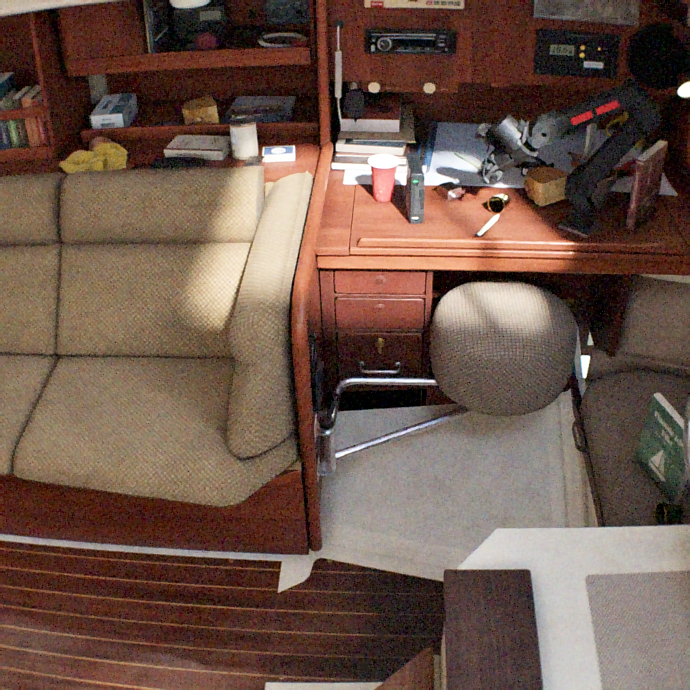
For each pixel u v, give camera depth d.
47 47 2.173
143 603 1.960
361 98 2.246
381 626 1.905
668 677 1.119
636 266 1.924
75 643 1.853
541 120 1.838
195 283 2.085
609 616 1.222
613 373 2.168
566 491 2.089
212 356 2.080
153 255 2.106
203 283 2.084
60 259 2.131
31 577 2.014
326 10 2.068
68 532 2.095
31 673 1.773
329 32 2.125
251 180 2.048
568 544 1.348
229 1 2.433
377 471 2.203
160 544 2.095
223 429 1.870
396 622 1.913
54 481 1.815
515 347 1.904
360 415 2.289
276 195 2.074
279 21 2.428
